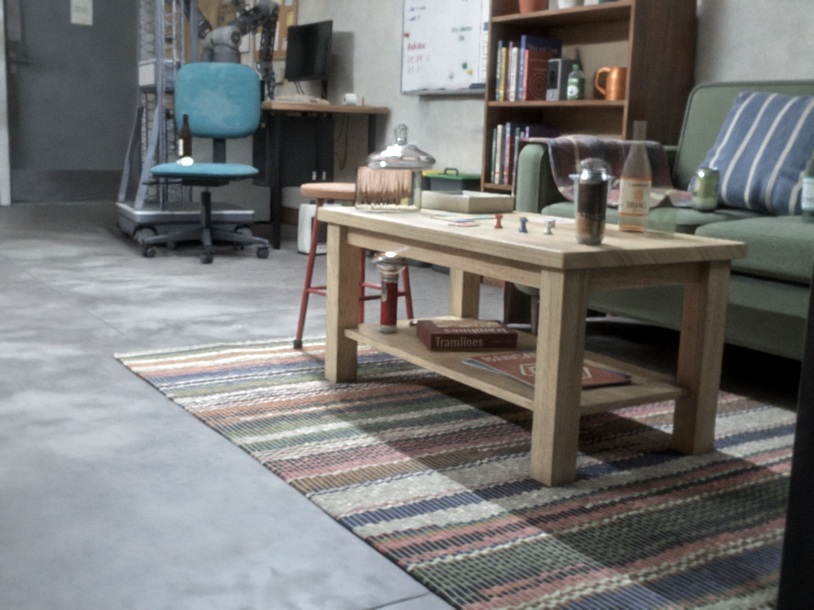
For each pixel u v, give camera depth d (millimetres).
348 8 5493
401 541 1481
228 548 1450
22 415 2063
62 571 1358
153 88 4898
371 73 5330
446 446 1937
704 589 1357
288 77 5751
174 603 1278
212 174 4371
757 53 3238
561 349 1688
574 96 3635
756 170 2636
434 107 4843
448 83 4698
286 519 1565
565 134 4010
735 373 2656
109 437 1940
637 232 2013
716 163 2745
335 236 2342
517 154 3018
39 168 7163
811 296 505
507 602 1301
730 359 2824
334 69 5677
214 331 2966
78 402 2172
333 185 2698
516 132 3867
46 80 7088
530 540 1504
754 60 3249
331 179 5212
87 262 4312
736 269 2344
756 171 2635
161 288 3702
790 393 2462
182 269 4201
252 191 6196
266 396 2249
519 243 1735
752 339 2320
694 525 1582
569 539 1512
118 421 2045
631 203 2001
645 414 2211
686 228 2449
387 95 5206
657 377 1999
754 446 2001
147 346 2737
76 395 2227
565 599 1315
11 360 2527
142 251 4513
